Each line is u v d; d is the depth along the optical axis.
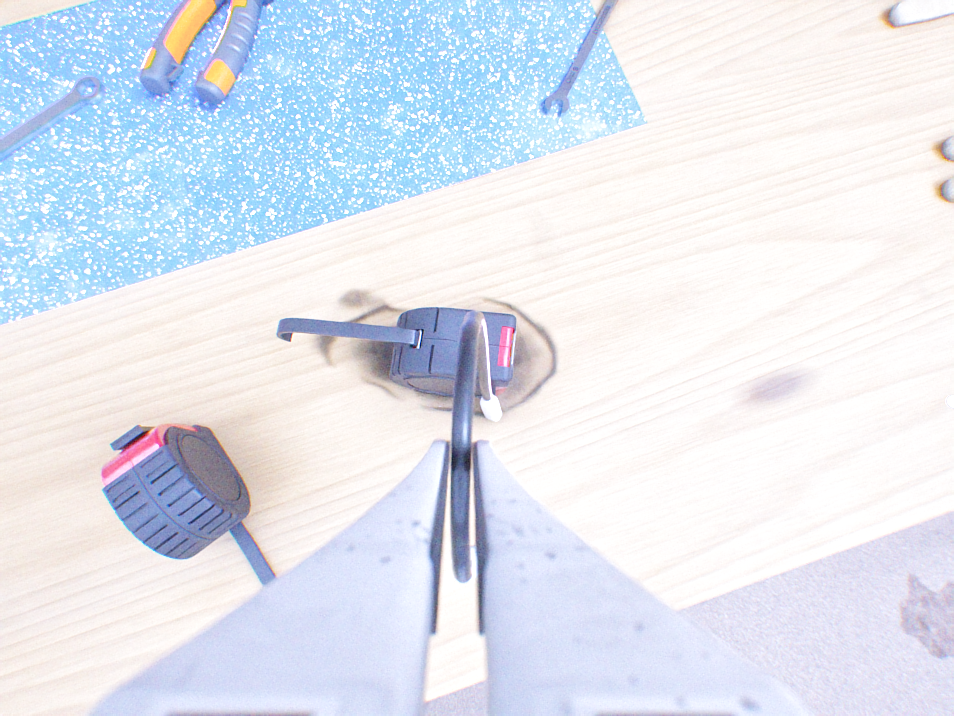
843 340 0.358
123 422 0.357
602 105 0.404
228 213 0.391
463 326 0.164
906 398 0.348
